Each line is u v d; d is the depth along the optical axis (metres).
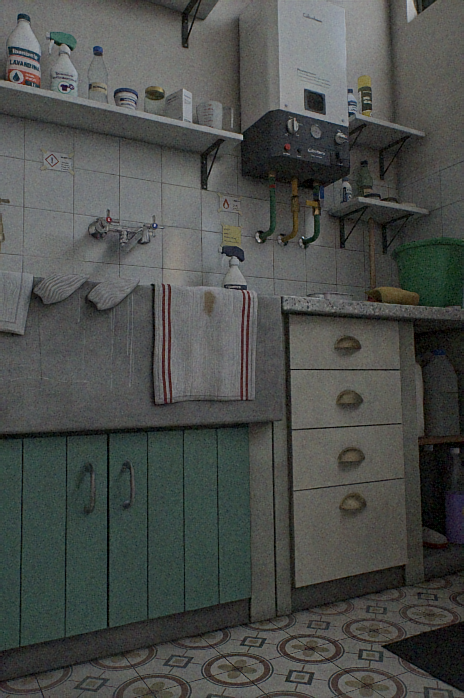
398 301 1.877
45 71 1.825
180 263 1.997
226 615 1.490
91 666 1.291
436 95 2.348
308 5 2.068
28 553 1.241
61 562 1.272
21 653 1.250
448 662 1.276
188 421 1.402
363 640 1.402
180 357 1.396
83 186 1.854
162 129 1.870
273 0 2.007
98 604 1.303
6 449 1.237
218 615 1.479
